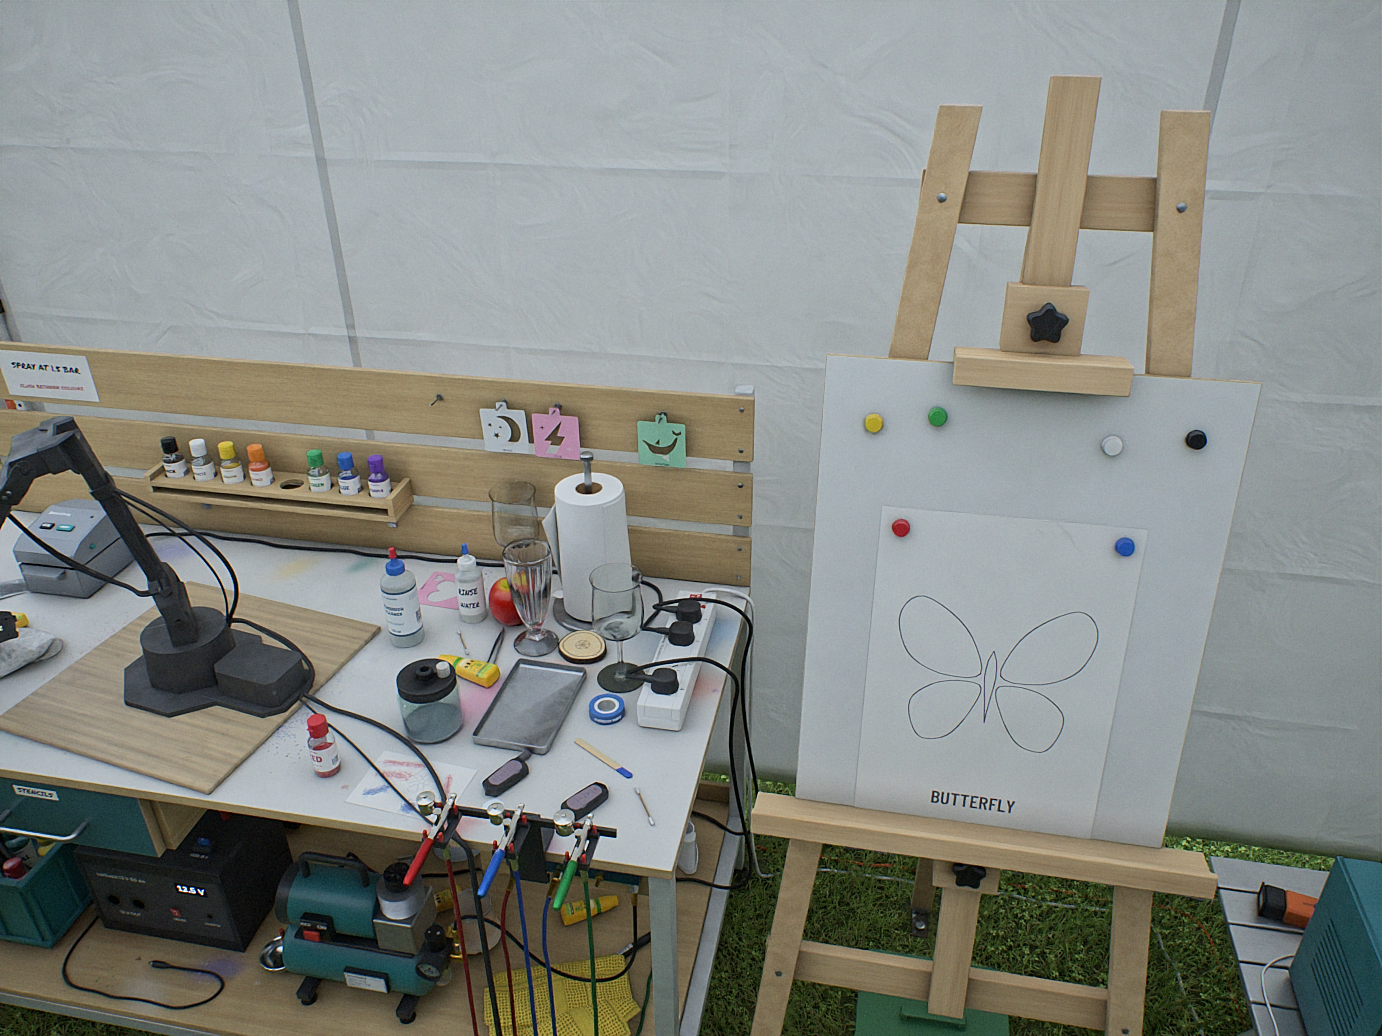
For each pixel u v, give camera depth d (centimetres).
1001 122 163.6
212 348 212.3
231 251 200.7
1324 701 203.0
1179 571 121.7
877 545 127.6
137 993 184.2
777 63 165.7
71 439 143.3
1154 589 122.9
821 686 135.5
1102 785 132.6
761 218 178.1
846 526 127.5
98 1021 184.7
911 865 230.6
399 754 153.9
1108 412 117.2
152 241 202.8
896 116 166.2
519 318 196.0
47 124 195.0
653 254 184.9
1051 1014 149.4
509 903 200.0
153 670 162.2
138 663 169.6
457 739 156.6
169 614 157.6
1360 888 132.8
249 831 189.7
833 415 123.3
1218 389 114.2
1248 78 154.3
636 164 177.7
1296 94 154.1
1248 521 188.1
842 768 139.0
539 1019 176.6
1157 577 122.4
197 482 194.0
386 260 195.3
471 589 177.8
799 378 191.1
